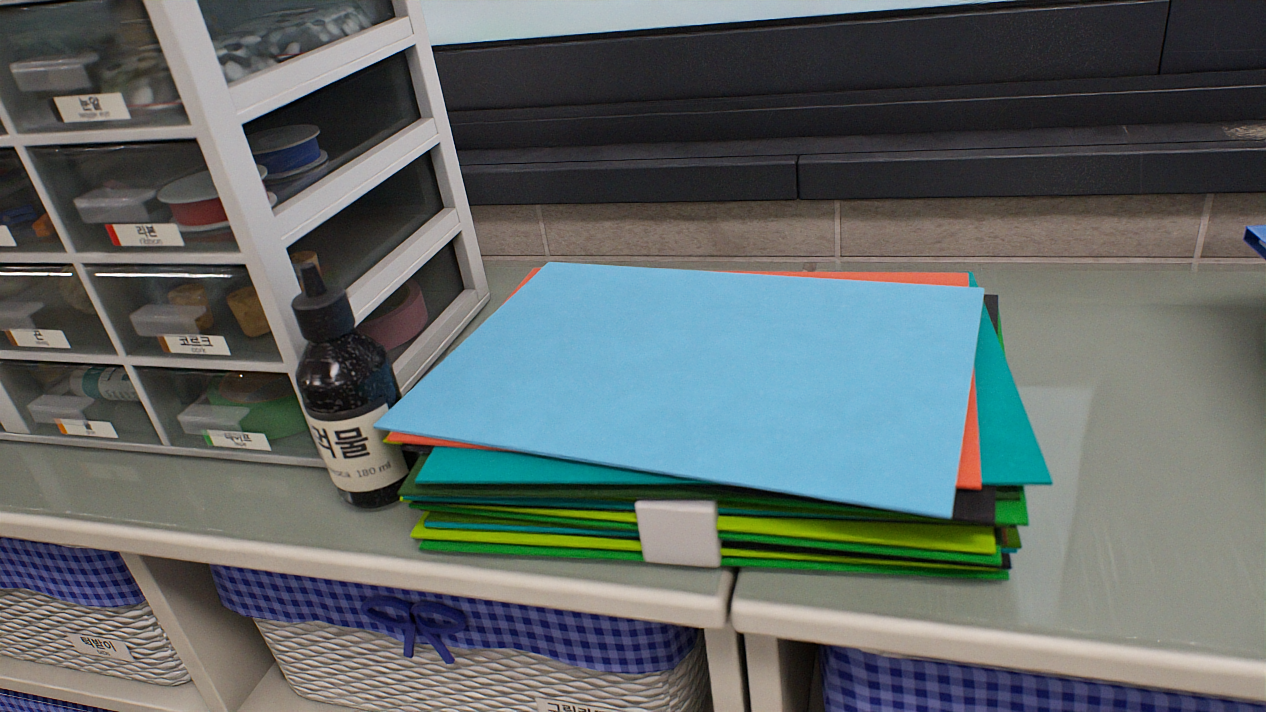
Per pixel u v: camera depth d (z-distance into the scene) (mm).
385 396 482
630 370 489
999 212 686
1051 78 676
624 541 444
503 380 497
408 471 506
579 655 535
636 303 560
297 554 492
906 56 696
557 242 810
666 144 771
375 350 480
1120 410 509
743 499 410
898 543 393
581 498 437
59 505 559
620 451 424
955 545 387
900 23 685
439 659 592
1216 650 363
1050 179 646
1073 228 677
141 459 594
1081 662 376
